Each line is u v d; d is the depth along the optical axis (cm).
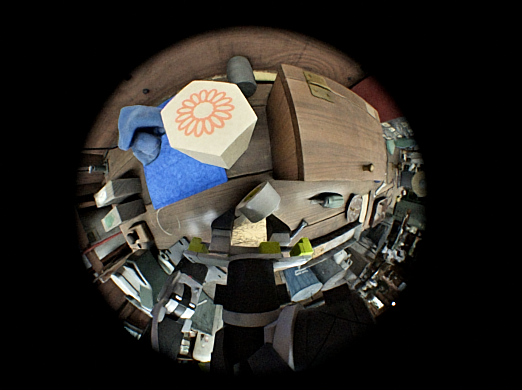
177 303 9.6
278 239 11.1
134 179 15.1
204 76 11.1
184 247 21.5
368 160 8.5
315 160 8.4
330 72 8.4
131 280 34.8
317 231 23.9
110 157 12.9
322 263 107.4
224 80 12.7
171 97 12.1
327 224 23.7
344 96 5.9
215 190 19.5
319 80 5.4
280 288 7.2
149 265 16.8
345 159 8.4
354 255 96.4
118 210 10.6
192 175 18.0
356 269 85.3
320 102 6.5
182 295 11.5
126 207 12.9
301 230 23.3
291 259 9.8
